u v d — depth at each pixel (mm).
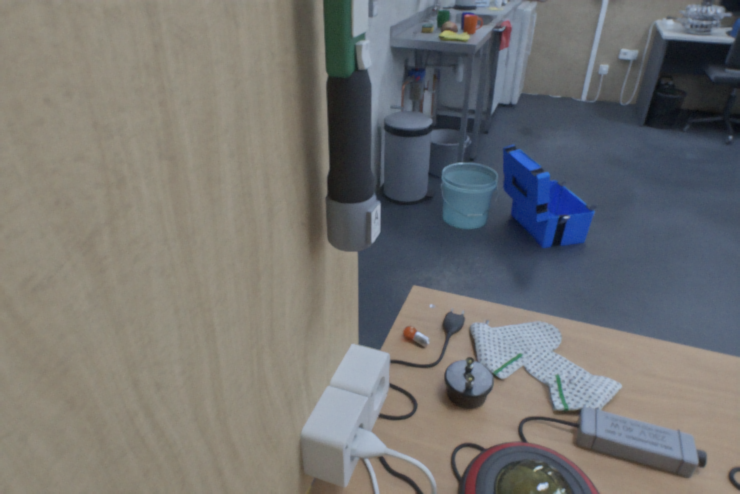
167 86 254
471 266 2603
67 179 211
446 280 2500
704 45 4414
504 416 710
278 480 493
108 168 230
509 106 4845
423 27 3112
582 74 4956
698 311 2317
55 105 200
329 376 577
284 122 371
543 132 4258
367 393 570
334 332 564
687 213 3096
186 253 294
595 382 743
